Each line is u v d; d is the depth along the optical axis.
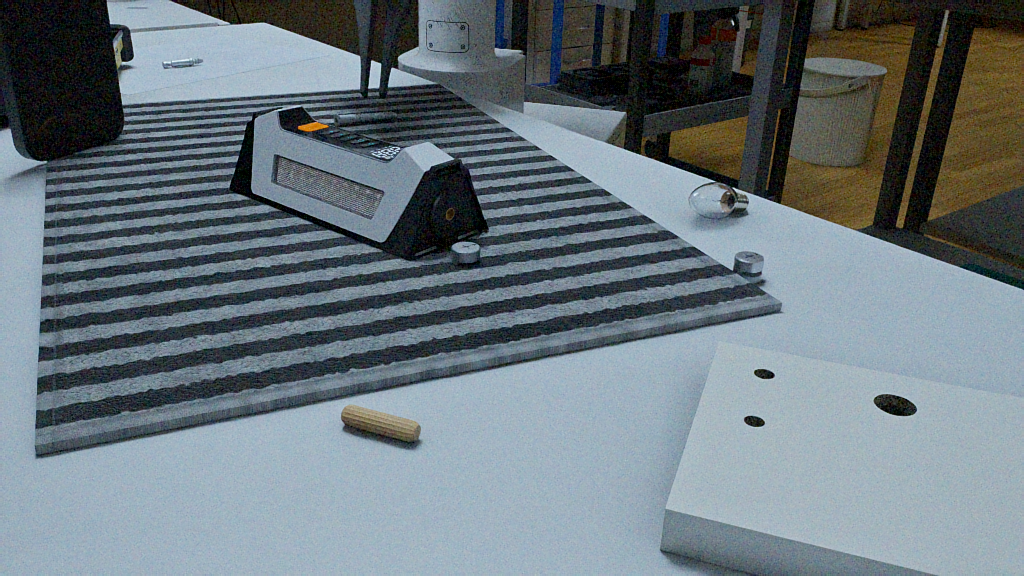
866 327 0.422
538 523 0.290
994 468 0.297
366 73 0.695
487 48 0.934
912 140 2.090
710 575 0.271
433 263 0.461
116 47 0.804
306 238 0.485
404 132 0.677
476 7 0.906
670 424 0.344
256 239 0.482
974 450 0.306
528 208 0.538
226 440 0.325
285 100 0.752
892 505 0.278
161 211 0.514
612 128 1.015
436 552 0.276
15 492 0.295
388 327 0.397
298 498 0.297
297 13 3.775
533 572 0.270
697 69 2.297
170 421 0.328
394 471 0.312
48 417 0.326
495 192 0.562
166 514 0.288
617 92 2.277
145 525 0.283
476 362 0.373
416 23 4.141
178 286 0.427
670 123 2.064
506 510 0.295
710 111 2.136
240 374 0.357
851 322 0.426
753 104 1.725
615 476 0.313
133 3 1.471
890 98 4.332
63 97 0.589
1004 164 3.400
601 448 0.328
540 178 0.590
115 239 0.475
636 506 0.299
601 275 0.454
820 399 0.333
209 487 0.301
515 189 0.569
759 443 0.306
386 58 0.694
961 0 1.386
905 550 0.260
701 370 0.381
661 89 2.324
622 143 1.085
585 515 0.294
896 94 4.415
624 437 0.335
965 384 0.378
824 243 0.516
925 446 0.308
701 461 0.296
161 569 0.266
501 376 0.371
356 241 0.484
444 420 0.341
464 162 0.615
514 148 0.649
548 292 0.435
